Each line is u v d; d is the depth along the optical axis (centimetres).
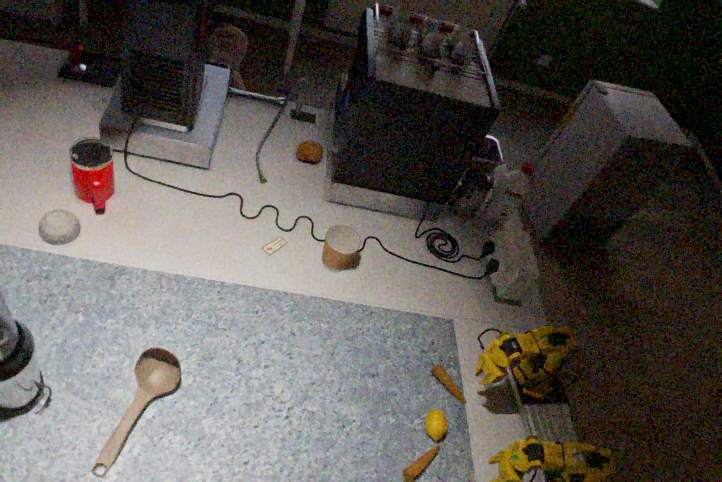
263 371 134.7
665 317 323.2
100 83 180.8
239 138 184.0
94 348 126.6
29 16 334.1
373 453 129.6
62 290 133.1
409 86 145.1
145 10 133.0
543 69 426.9
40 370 117.7
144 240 148.9
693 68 429.4
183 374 128.8
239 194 168.6
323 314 149.6
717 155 444.9
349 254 151.7
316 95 362.9
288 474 121.3
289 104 202.7
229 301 144.1
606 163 282.7
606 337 299.6
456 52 159.8
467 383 149.0
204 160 166.7
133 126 154.6
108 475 110.9
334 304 152.7
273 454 123.1
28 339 103.4
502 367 128.4
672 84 442.3
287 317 145.9
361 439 130.9
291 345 141.1
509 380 153.1
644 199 313.9
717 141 446.7
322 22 399.1
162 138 160.4
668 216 390.8
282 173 179.4
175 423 121.4
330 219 172.6
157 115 158.0
